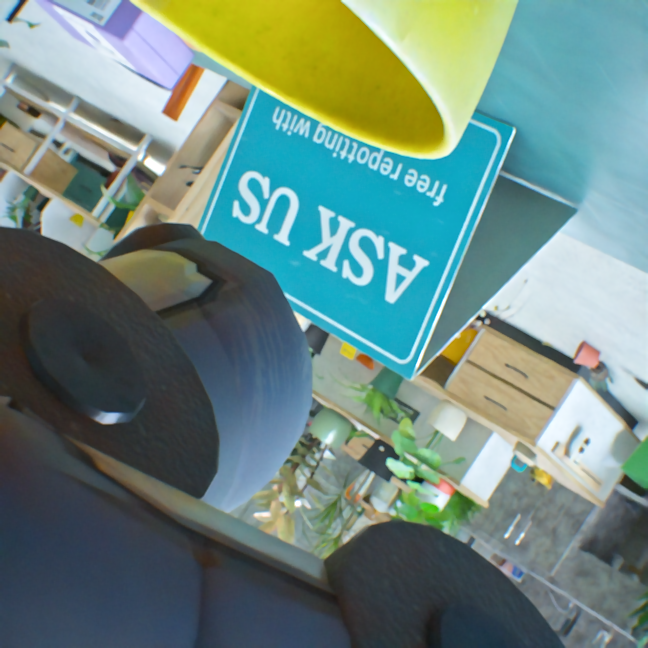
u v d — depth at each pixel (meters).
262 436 0.090
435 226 0.501
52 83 9.736
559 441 6.919
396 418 7.514
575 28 0.372
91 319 0.077
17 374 0.071
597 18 0.356
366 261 0.519
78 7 0.582
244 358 0.088
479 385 7.074
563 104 0.434
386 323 0.510
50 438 0.054
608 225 0.527
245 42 0.290
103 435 0.072
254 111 0.563
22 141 9.614
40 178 9.632
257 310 0.092
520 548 9.377
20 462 0.050
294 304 0.538
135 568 0.051
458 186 0.497
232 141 0.569
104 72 7.840
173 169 4.348
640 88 0.382
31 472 0.050
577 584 9.083
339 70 0.283
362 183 0.524
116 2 0.575
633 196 0.475
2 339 0.072
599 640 9.462
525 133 0.487
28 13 7.571
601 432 7.162
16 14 5.312
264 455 0.091
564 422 6.882
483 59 0.227
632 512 9.575
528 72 0.427
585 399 6.932
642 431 7.705
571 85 0.414
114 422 0.074
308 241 0.537
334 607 0.058
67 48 7.864
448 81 0.219
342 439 7.887
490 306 7.075
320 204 0.536
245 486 0.091
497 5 0.225
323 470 11.089
